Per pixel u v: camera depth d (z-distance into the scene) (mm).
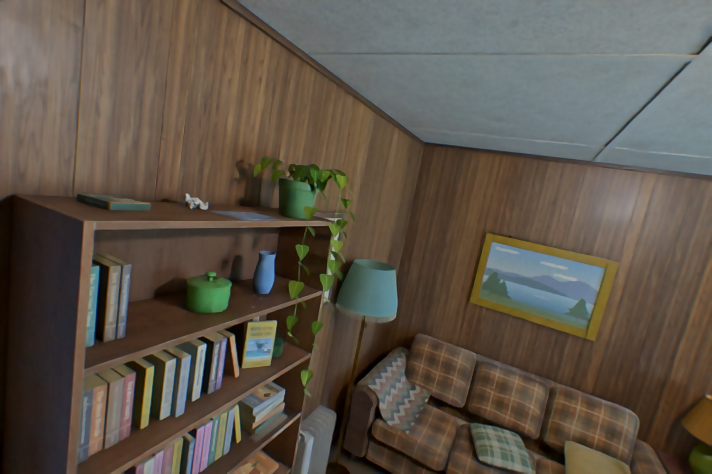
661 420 2367
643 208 2354
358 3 960
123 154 904
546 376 2666
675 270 2295
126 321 876
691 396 2291
